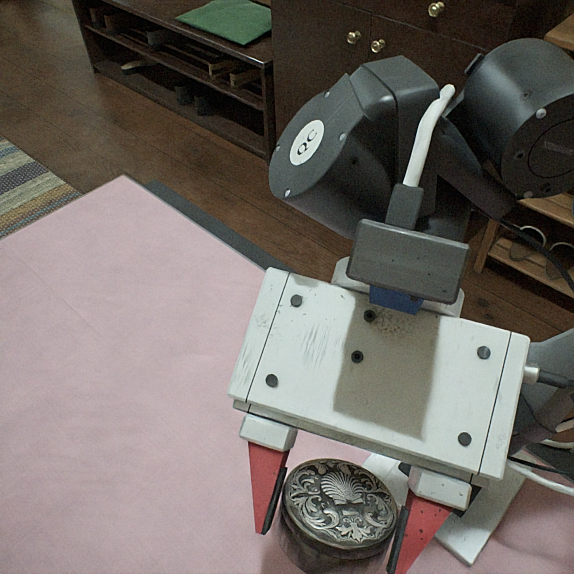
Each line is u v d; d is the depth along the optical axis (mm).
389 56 1461
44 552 520
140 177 2136
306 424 265
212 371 661
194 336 697
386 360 256
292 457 585
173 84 2555
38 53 2895
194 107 2410
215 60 2192
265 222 1950
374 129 227
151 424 612
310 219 1962
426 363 254
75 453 588
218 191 2074
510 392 247
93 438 600
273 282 272
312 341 262
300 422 265
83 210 871
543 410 427
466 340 256
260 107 2041
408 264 195
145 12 2136
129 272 776
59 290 752
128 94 2590
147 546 523
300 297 267
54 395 638
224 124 2312
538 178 247
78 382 650
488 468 240
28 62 2822
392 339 259
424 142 208
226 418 617
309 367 259
